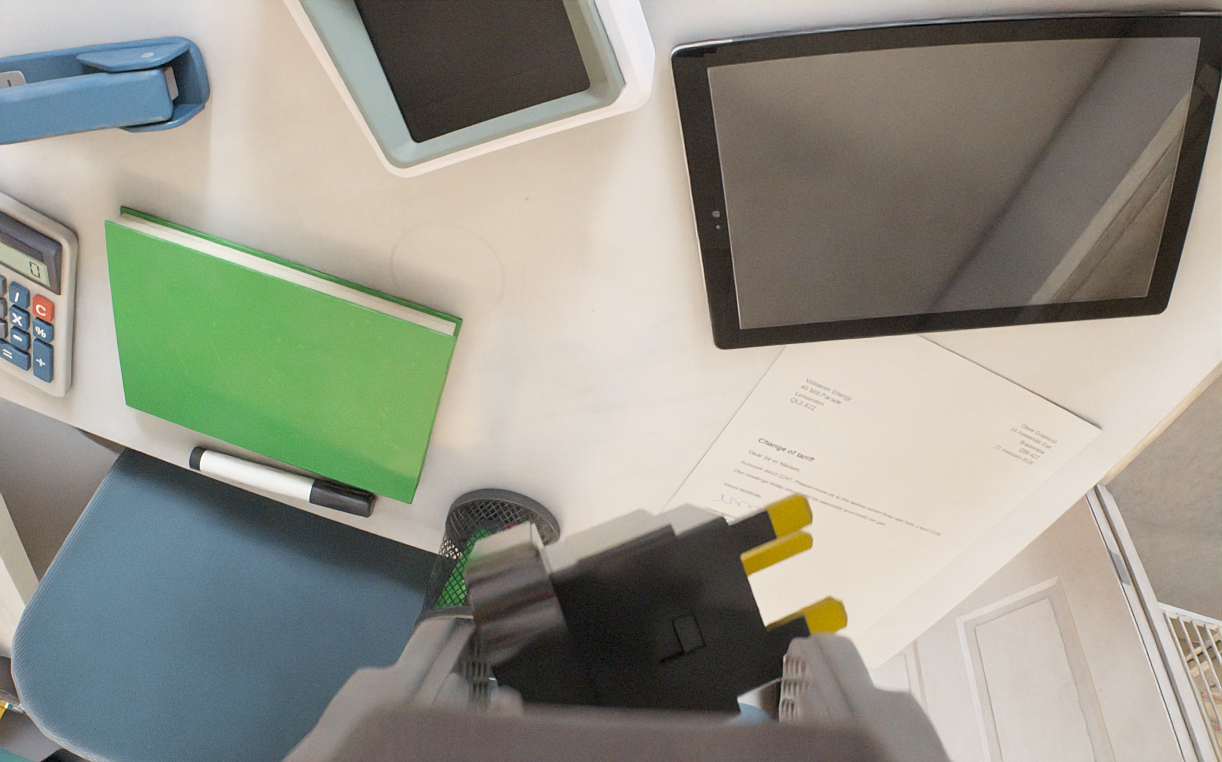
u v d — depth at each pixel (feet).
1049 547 4.561
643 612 0.429
